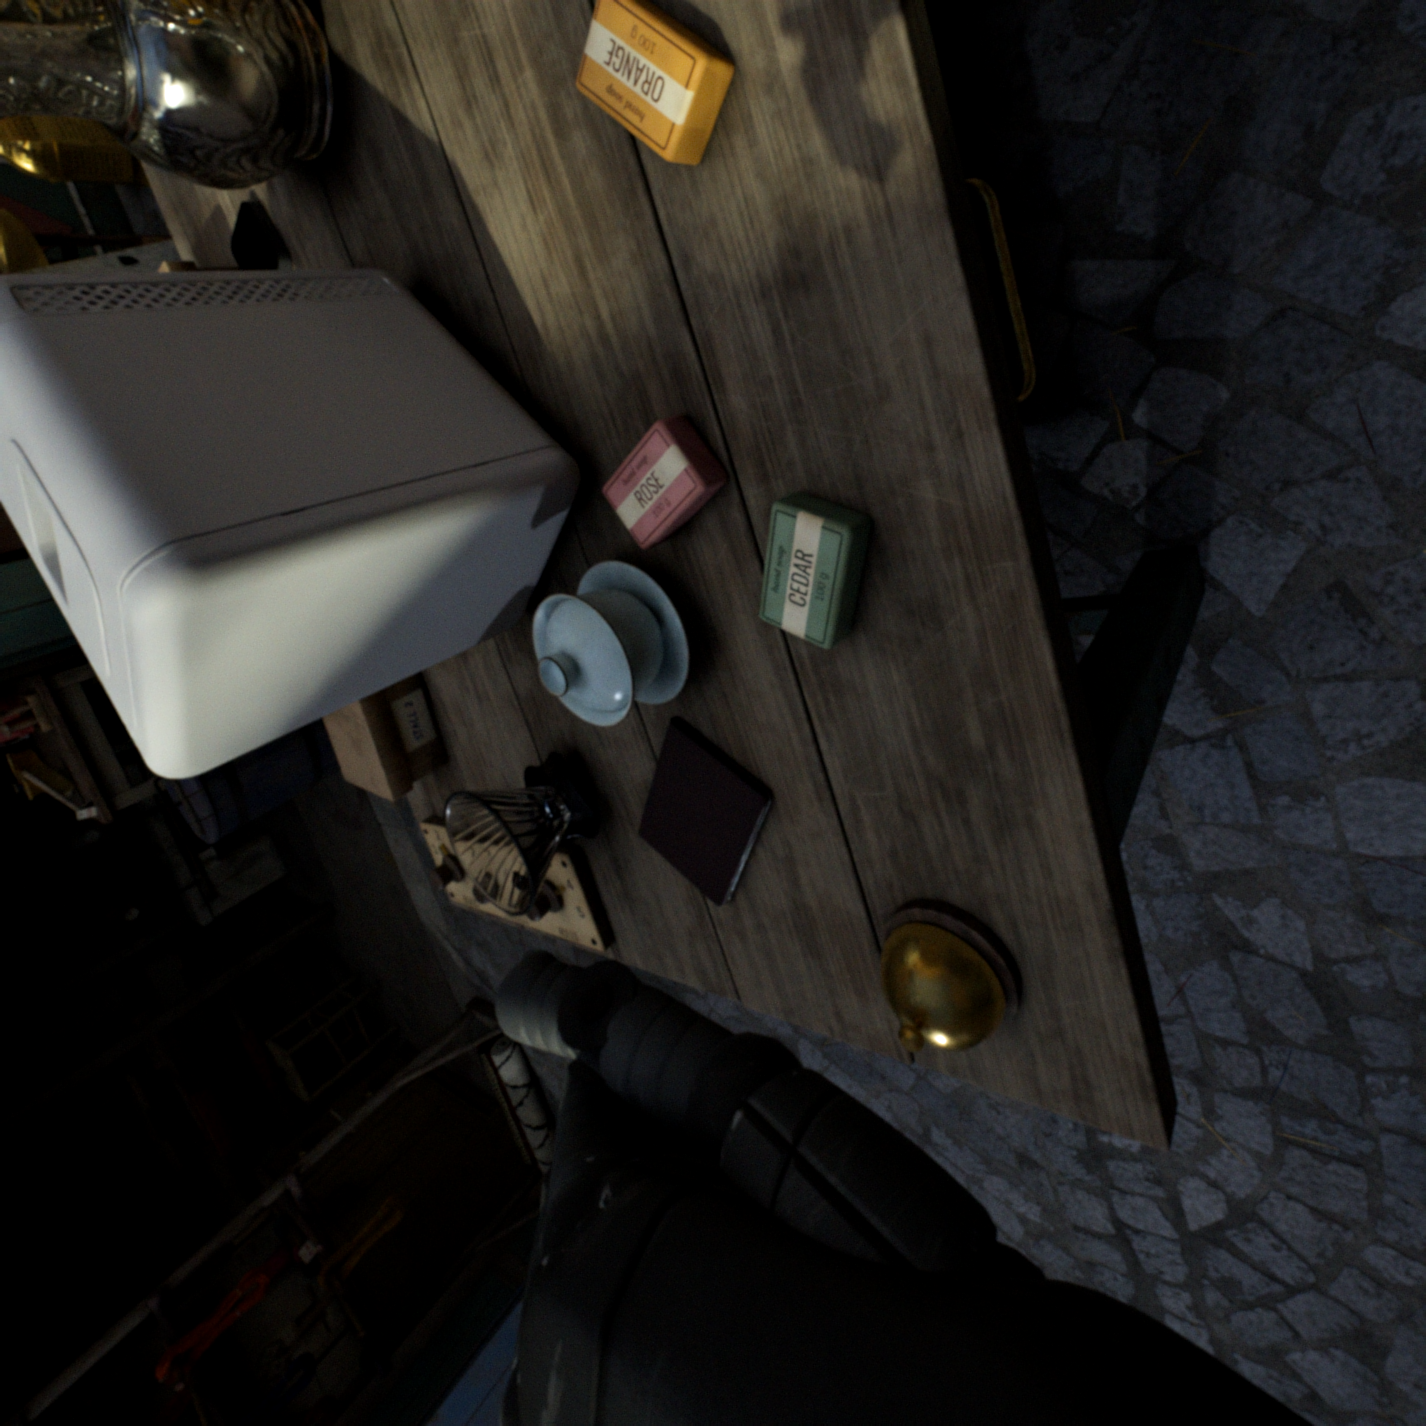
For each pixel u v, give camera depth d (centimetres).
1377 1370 127.6
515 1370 9.1
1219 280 91.8
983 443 36.1
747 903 59.0
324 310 49.0
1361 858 103.4
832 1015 57.3
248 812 238.2
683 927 65.6
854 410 39.6
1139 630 81.0
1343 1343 129.8
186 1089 380.4
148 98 48.1
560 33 42.8
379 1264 300.0
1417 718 94.3
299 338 46.2
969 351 35.1
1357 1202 119.8
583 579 53.4
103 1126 406.1
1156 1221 144.8
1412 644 92.2
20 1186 337.0
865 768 47.2
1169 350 97.3
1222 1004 122.3
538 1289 8.7
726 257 41.1
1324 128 82.1
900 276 35.8
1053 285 102.7
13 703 277.1
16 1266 337.1
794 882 54.8
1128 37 89.3
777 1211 8.5
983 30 97.9
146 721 38.9
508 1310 261.5
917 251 35.0
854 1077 186.3
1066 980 43.4
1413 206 80.0
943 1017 43.1
